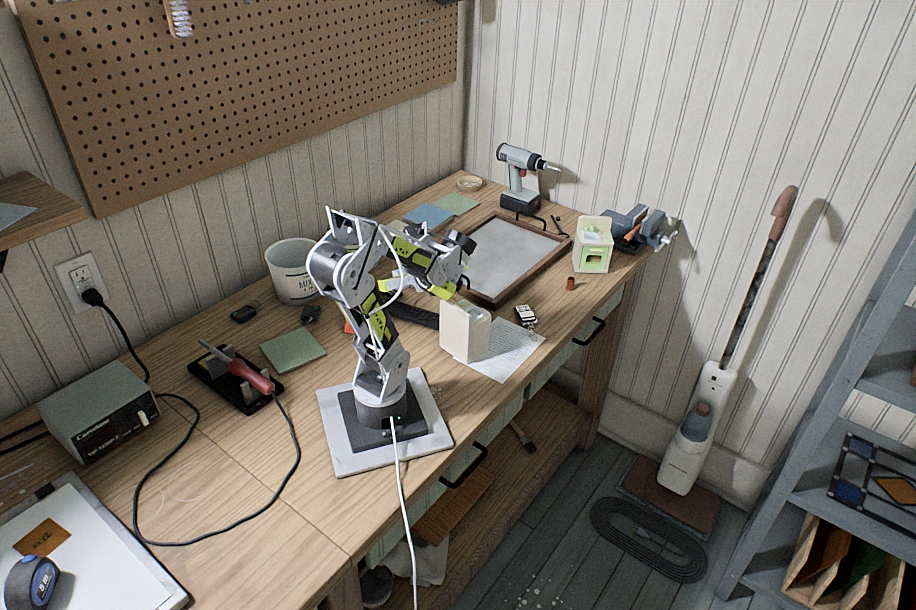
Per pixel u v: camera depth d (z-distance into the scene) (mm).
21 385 1149
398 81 1622
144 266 1258
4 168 989
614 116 1648
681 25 1436
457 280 1121
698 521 1904
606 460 2129
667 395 1992
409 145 1797
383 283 1169
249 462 1055
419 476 1039
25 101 976
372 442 1063
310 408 1158
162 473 1034
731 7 1355
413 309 1384
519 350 1301
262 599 866
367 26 1461
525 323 1363
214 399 1172
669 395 1987
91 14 984
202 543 933
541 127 1808
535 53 1706
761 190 1501
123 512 973
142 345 1293
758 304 1646
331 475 1037
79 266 1144
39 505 955
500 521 1707
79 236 1128
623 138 1662
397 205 1811
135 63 1068
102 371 1106
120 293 1239
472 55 1839
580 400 2043
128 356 1264
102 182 1102
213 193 1323
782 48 1331
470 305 1265
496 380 1227
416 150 1833
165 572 875
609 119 1661
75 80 1003
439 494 1187
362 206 1734
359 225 820
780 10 1300
